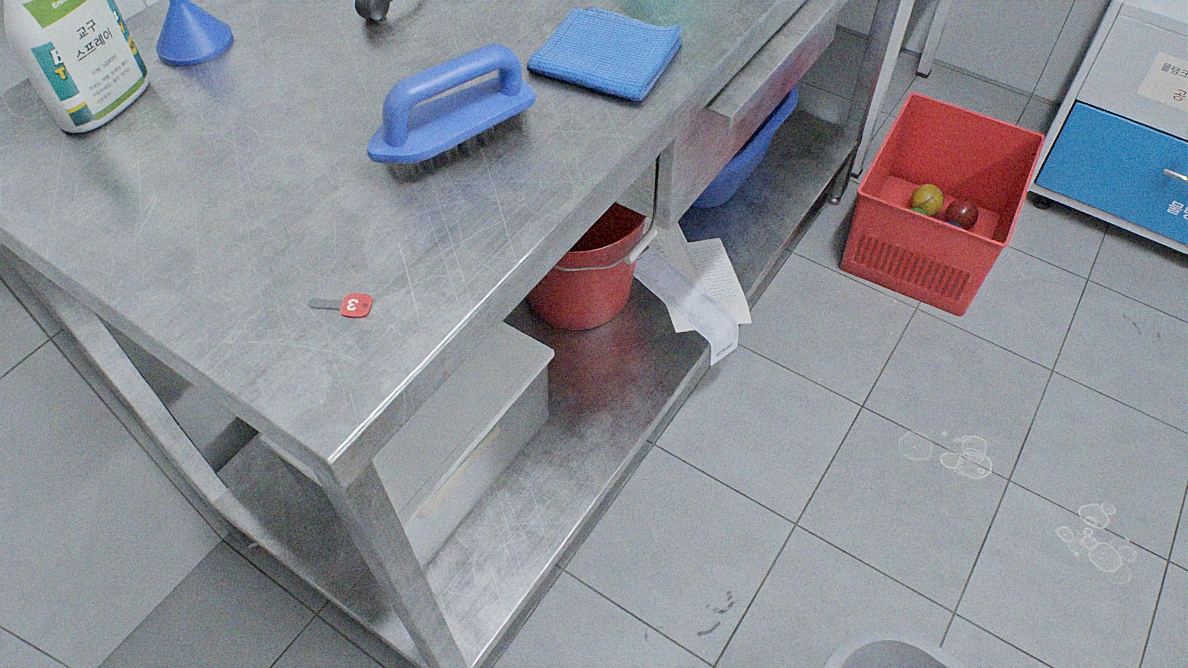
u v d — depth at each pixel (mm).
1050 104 2253
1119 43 1609
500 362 1260
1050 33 2143
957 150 1929
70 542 1185
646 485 1555
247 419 634
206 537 1448
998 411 1648
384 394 607
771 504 1529
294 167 759
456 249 695
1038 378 1696
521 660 1360
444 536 1282
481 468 1354
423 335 640
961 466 1573
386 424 618
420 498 1124
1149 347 1742
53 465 1102
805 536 1490
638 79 813
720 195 1684
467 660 1167
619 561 1464
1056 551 1465
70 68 743
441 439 1179
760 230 1679
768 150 1829
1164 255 1906
